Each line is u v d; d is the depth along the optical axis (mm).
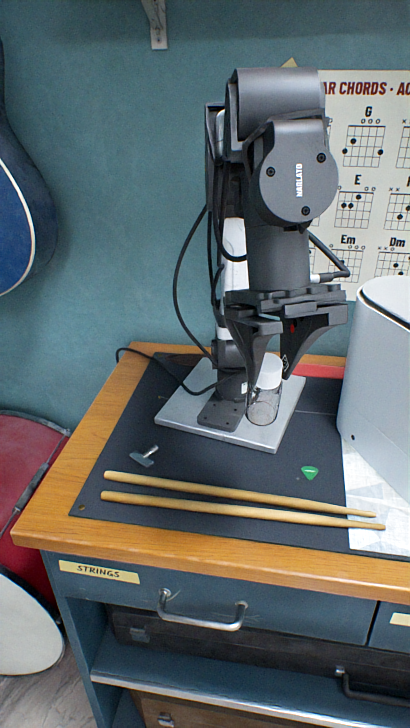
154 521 667
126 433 827
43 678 1240
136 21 785
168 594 675
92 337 1138
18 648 1132
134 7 775
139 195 937
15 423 1238
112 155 905
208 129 585
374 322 664
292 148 331
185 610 693
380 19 728
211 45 784
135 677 897
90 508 688
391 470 702
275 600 642
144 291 1048
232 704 863
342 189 865
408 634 630
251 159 390
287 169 334
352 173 848
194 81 816
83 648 863
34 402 1285
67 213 983
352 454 772
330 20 740
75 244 1017
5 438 1191
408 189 846
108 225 981
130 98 848
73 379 1217
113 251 1010
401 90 771
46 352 1186
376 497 695
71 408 1272
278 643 848
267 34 763
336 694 867
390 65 756
